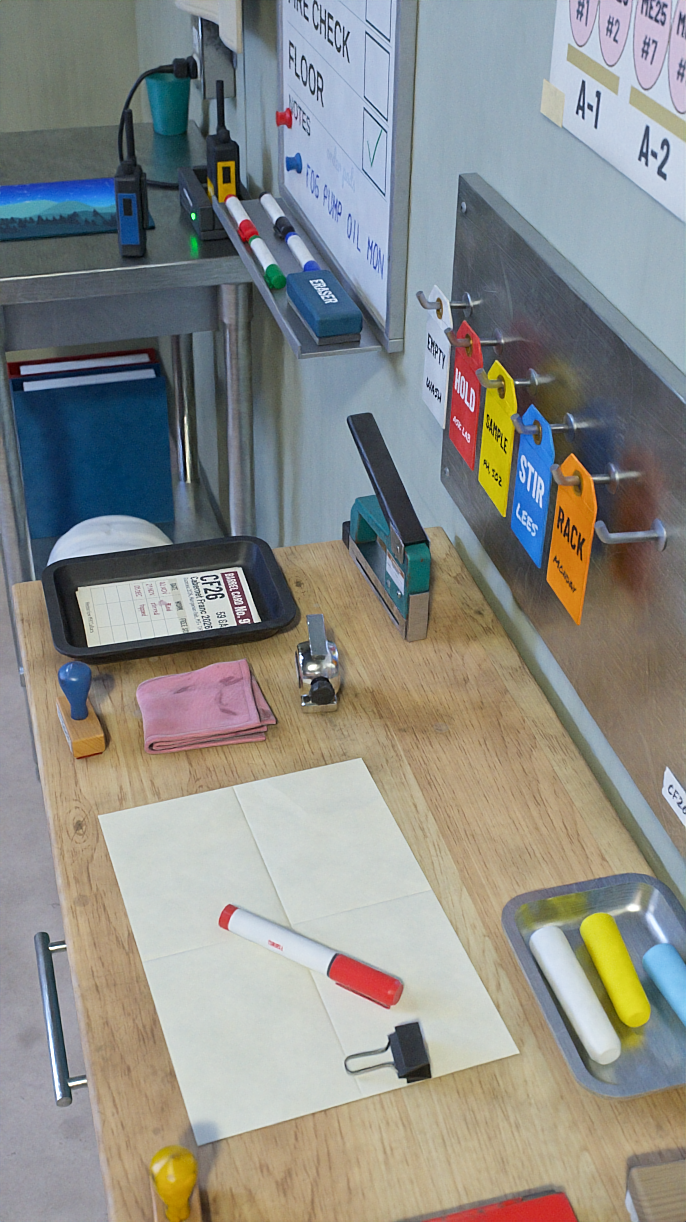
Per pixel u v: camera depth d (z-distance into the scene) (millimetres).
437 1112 887
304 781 1126
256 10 1957
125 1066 911
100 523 2435
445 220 1334
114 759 1146
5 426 2074
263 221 1821
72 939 995
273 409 2233
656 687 995
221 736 1160
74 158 2309
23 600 1320
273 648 1266
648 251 953
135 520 2452
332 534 1964
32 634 1278
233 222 1817
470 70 1219
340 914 1015
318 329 1518
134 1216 828
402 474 1592
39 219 2082
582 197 1040
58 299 1956
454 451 1348
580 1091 900
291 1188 844
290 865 1053
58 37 3035
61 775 1130
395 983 944
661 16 886
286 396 2126
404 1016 944
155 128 2414
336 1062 914
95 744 1139
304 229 1870
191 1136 871
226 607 1293
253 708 1172
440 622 1301
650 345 960
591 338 1016
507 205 1169
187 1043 925
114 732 1172
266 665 1247
